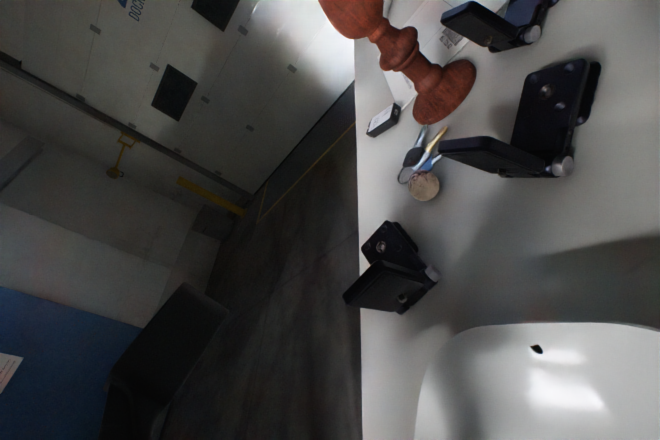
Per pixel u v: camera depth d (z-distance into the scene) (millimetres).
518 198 223
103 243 4128
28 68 3504
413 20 502
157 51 3306
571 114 199
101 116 3869
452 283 236
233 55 3302
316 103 3652
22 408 2906
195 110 3787
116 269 4074
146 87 3603
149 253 4435
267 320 2624
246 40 3188
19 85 3762
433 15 453
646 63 192
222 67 3401
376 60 561
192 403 3146
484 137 174
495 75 297
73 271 3774
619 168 180
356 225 2175
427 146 327
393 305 237
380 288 212
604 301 159
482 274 220
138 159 4498
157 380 124
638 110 185
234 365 2752
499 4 337
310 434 1645
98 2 3002
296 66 3355
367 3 273
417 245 283
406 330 252
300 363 1992
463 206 260
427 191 278
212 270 4864
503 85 283
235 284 3689
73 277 3745
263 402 2132
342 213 2404
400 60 305
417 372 227
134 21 3105
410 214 309
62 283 3651
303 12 2982
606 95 204
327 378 1732
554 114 208
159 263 4454
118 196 4552
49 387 3078
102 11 3056
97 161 4558
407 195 325
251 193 4743
